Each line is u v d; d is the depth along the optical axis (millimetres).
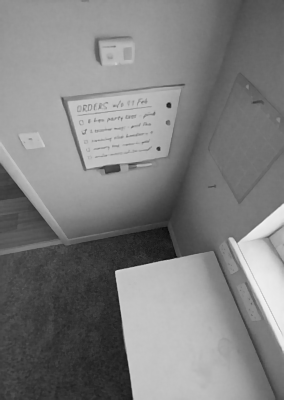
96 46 674
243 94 710
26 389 1352
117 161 1126
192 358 858
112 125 928
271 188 658
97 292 1676
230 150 833
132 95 830
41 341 1494
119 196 1428
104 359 1439
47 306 1619
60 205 1374
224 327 919
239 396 795
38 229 1980
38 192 1219
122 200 1479
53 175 1127
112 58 678
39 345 1482
